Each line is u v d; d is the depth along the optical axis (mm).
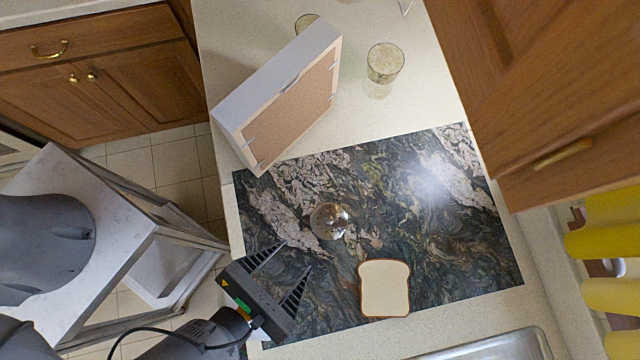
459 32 257
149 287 1334
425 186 758
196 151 1745
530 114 202
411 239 728
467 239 729
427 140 787
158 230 866
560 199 221
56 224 746
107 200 855
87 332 911
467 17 242
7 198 679
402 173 766
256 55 844
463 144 785
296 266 712
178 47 1133
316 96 677
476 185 760
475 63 245
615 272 515
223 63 838
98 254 821
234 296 457
